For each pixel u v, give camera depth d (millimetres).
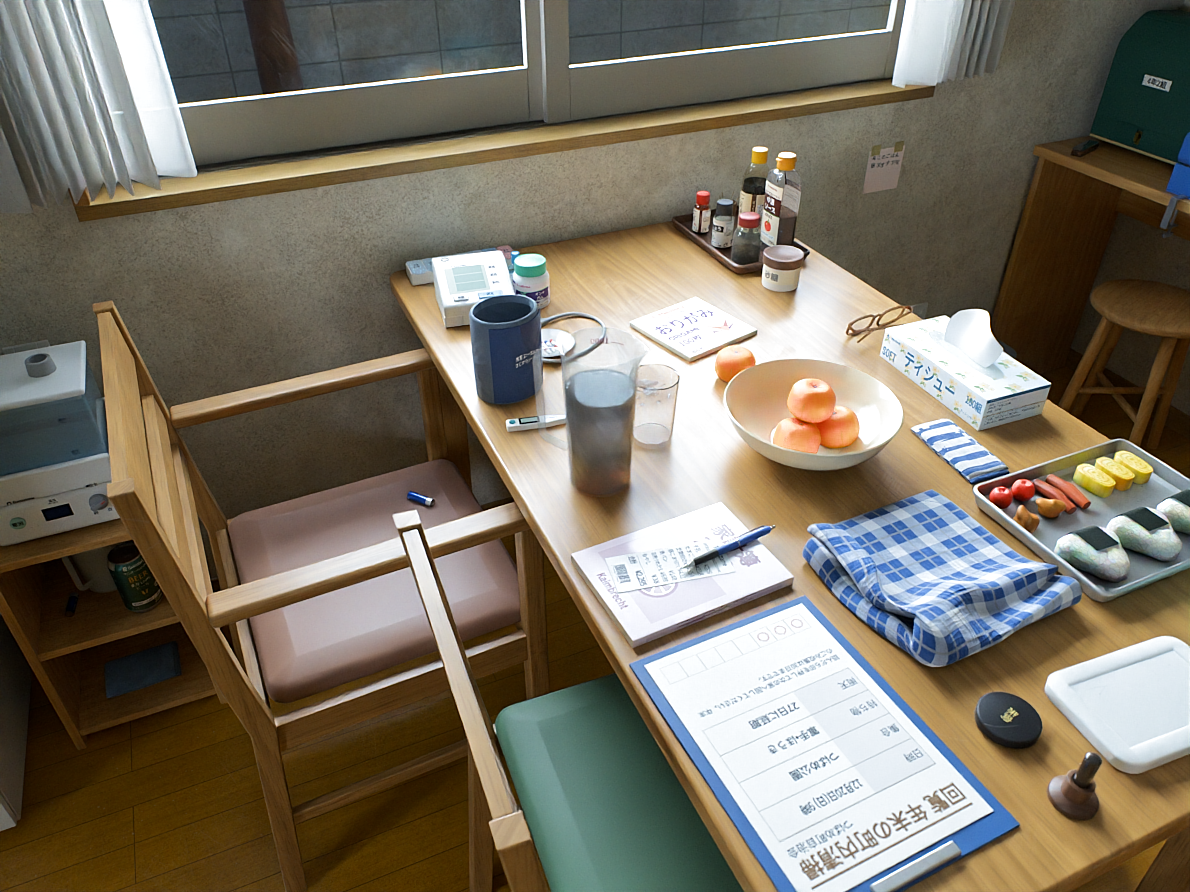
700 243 1769
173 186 1511
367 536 1487
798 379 1300
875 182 2096
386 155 1635
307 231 1620
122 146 1394
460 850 1505
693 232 1836
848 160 2031
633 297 1610
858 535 1076
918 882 745
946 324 1417
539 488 1170
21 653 1755
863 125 1996
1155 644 932
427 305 1589
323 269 1671
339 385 1501
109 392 1110
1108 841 774
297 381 1495
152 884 1461
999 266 2436
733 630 965
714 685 906
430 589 889
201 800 1582
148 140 1408
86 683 1734
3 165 1271
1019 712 866
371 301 1745
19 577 1539
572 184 1784
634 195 1855
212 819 1553
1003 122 2160
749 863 760
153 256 1536
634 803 1093
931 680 915
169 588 1030
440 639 837
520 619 1376
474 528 1195
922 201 2192
